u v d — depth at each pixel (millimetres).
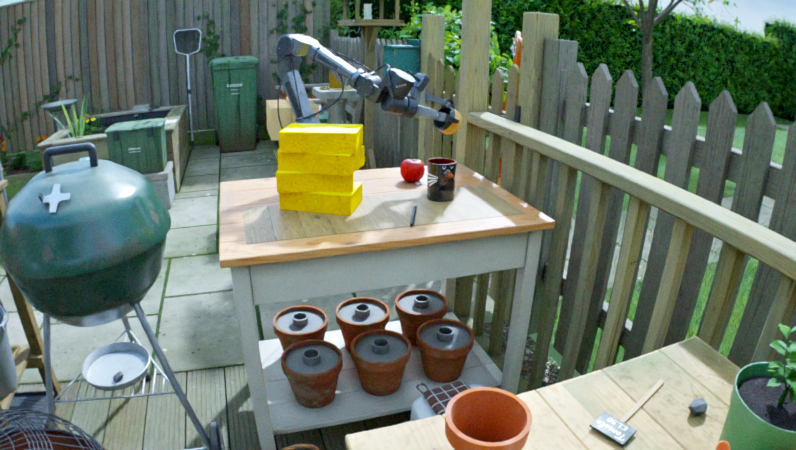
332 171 1202
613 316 1082
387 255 1143
